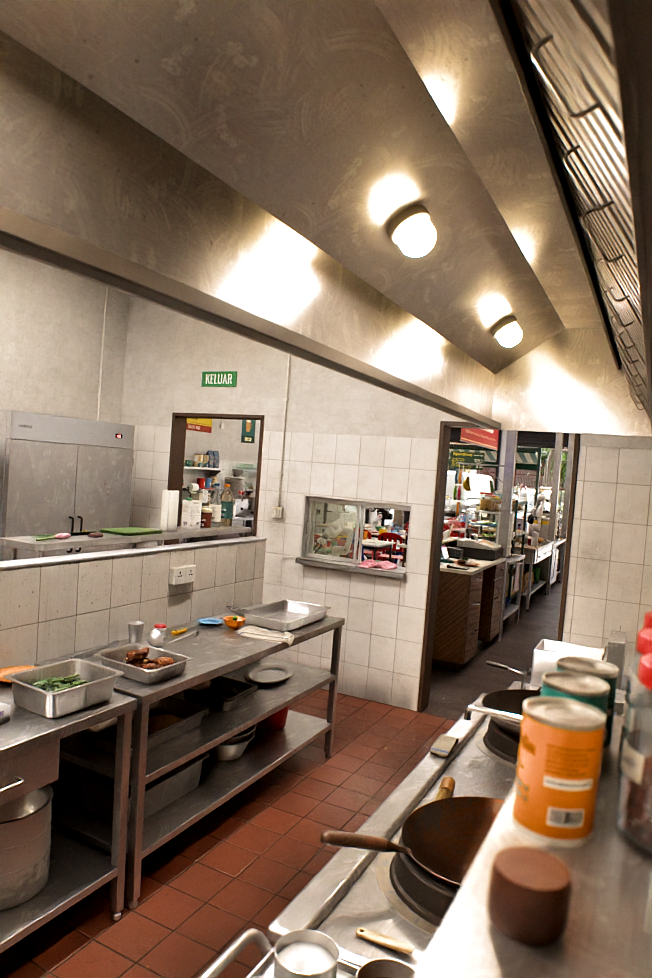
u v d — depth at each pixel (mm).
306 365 5298
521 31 874
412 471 4888
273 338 1477
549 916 442
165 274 1218
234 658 2969
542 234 2138
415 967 1238
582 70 674
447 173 1682
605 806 658
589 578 4322
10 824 2062
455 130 1530
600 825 619
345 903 1424
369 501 5044
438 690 5380
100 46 964
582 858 560
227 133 1235
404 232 1757
